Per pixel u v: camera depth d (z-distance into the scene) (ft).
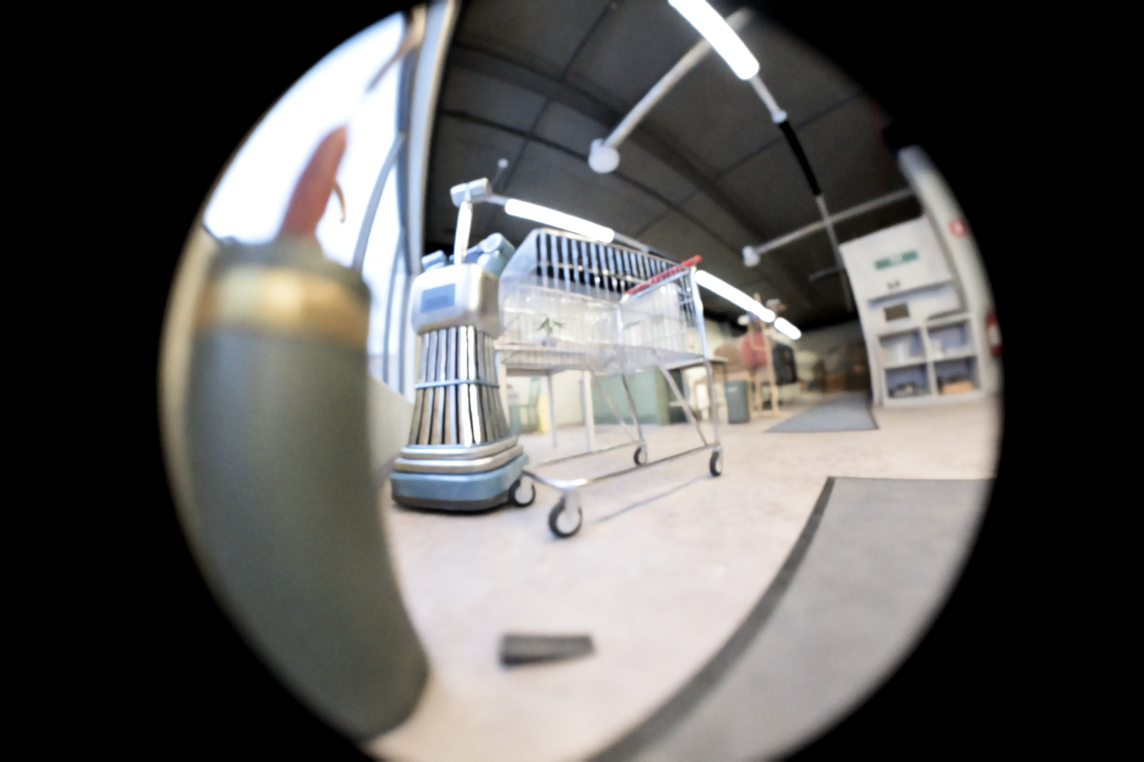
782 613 0.725
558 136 6.968
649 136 6.375
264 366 0.341
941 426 2.186
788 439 4.372
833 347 26.806
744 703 0.396
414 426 2.732
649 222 12.532
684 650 0.709
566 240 13.996
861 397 11.117
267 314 0.341
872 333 6.653
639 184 9.672
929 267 4.162
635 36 3.229
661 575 1.273
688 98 5.157
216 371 0.255
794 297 22.174
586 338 17.117
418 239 8.189
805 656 0.473
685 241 14.275
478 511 2.520
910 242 4.564
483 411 2.949
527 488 2.660
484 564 1.497
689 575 1.221
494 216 10.498
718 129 6.231
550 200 10.528
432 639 0.779
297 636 0.260
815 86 3.248
